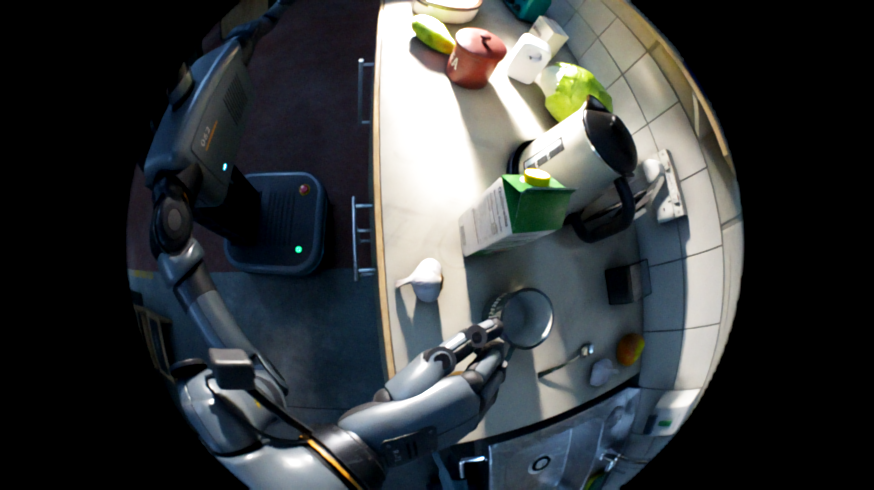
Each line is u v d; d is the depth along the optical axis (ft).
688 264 1.378
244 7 3.293
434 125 1.776
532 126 1.938
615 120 1.097
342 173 4.620
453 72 1.793
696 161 1.179
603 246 1.874
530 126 1.933
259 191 3.475
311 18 5.194
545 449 2.014
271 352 3.849
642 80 1.508
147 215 3.460
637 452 1.299
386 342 1.485
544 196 0.999
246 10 3.569
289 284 4.132
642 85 1.534
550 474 1.956
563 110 1.726
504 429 1.498
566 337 1.688
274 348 3.876
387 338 1.490
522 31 2.222
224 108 1.207
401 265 1.577
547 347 1.650
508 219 1.083
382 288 1.535
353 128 4.804
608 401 1.760
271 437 0.364
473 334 0.709
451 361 0.655
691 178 1.277
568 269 1.775
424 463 3.924
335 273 4.315
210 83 0.927
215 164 1.275
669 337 1.499
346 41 5.181
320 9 5.317
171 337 3.254
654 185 1.444
